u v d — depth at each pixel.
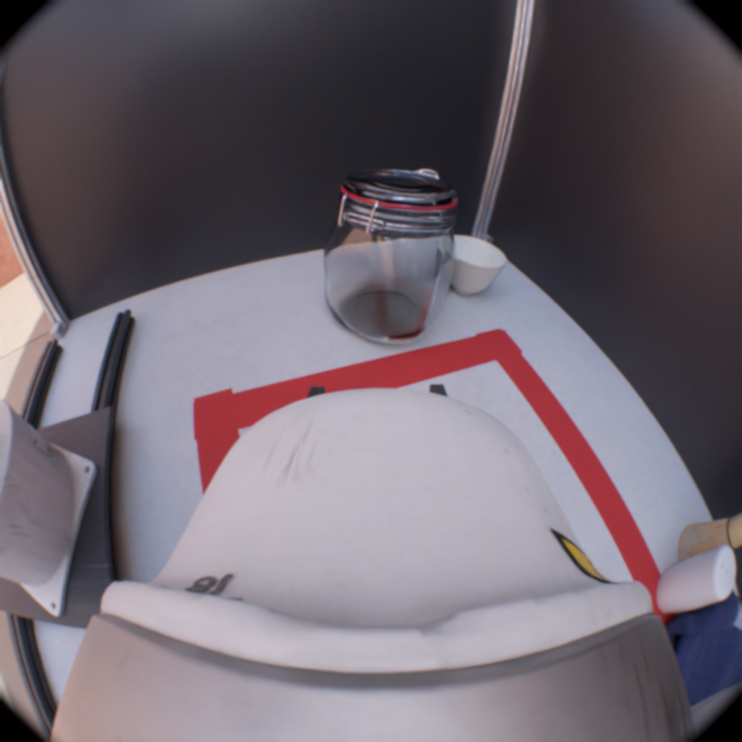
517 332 0.322
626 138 0.178
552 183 0.307
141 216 0.262
